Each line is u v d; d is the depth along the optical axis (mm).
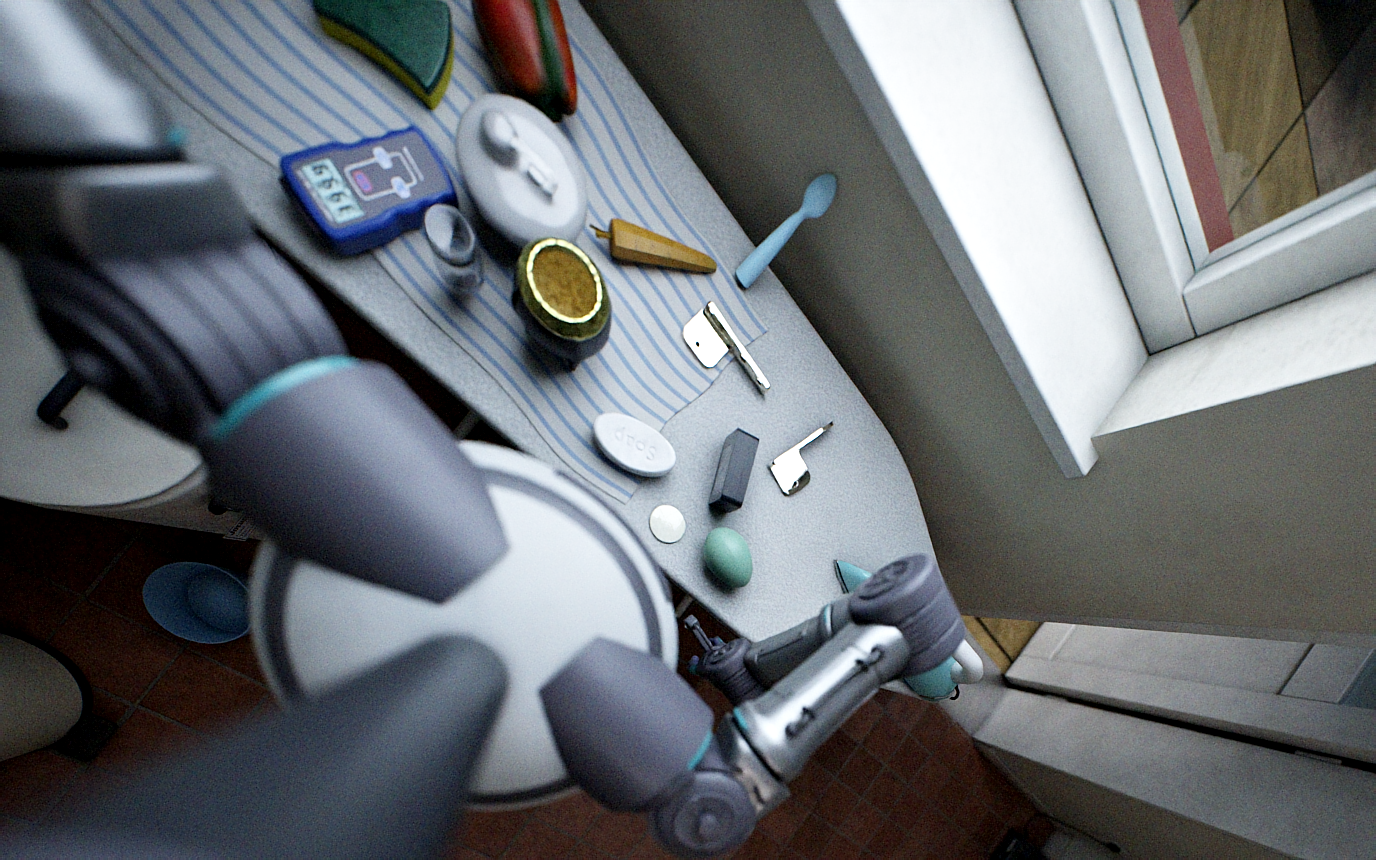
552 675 328
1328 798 1265
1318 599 630
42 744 1023
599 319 505
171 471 648
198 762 83
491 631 305
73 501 622
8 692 923
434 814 114
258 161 458
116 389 240
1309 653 1419
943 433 790
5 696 916
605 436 598
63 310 219
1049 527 819
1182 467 596
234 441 245
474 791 350
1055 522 801
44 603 1027
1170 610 806
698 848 413
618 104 551
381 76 476
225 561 1120
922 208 505
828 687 427
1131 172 516
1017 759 2050
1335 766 1290
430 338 535
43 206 199
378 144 462
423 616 292
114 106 201
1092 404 628
